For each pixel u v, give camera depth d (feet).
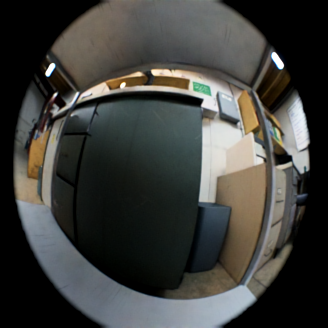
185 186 1.074
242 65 0.516
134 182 1.109
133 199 1.073
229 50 0.452
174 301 0.255
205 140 3.233
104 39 0.466
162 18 0.333
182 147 1.159
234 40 0.290
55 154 0.916
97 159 1.190
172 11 0.234
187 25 0.376
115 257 0.922
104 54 0.689
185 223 0.995
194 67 0.822
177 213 1.023
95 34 0.328
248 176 1.440
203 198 2.879
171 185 1.084
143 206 1.054
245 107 2.956
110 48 0.630
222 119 3.375
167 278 0.839
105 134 1.256
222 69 0.741
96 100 1.457
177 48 0.686
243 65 0.506
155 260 0.913
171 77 2.305
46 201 1.205
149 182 1.102
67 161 1.231
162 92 1.296
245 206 1.368
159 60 0.880
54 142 1.534
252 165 1.448
